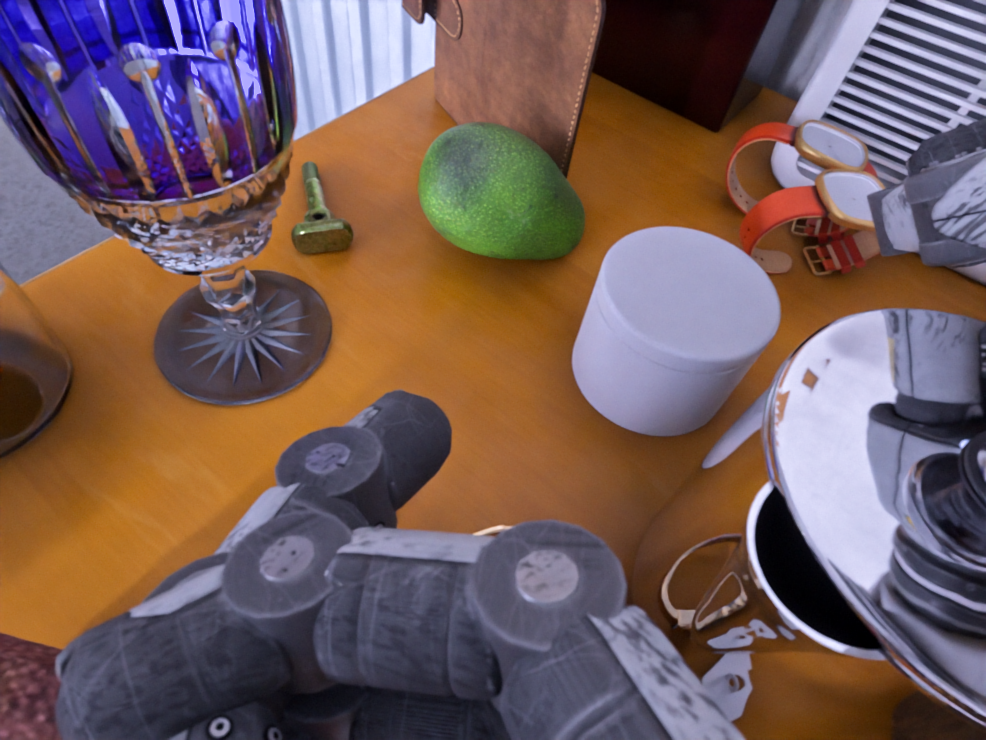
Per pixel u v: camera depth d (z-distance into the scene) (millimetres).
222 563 113
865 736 141
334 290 324
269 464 265
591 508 266
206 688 89
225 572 98
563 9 289
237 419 276
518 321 323
